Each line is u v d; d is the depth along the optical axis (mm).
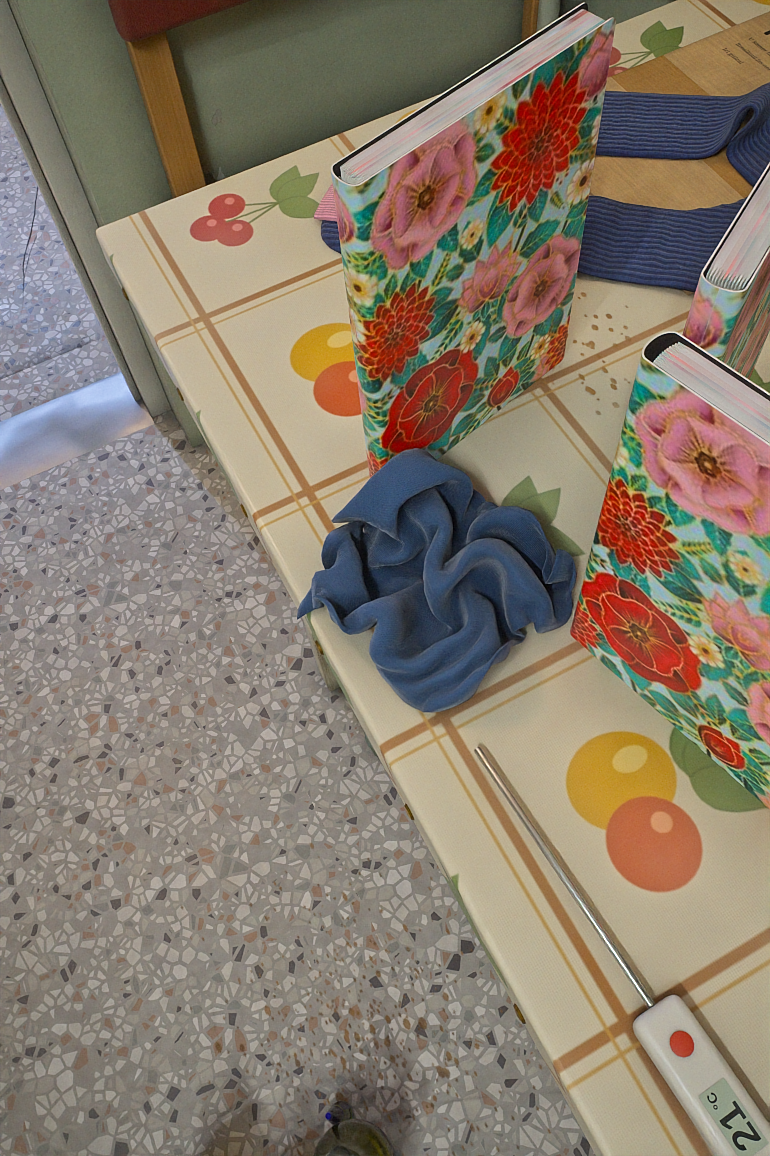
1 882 1202
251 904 1171
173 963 1143
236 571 1404
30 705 1318
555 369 590
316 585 498
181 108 1033
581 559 523
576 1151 1027
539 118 415
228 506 1462
